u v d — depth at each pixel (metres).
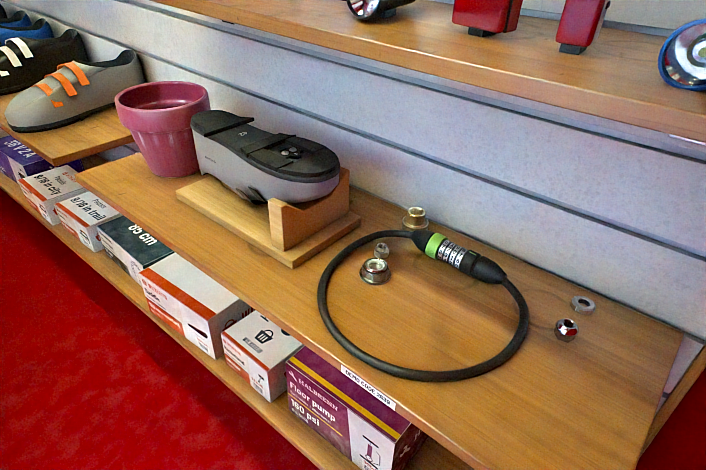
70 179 1.217
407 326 0.529
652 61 0.360
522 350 0.506
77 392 1.189
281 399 0.785
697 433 0.598
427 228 0.675
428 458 0.710
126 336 1.339
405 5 0.525
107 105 1.010
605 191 0.522
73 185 1.193
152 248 0.977
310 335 0.514
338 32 0.416
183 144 0.751
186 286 0.856
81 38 1.173
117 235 1.010
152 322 1.385
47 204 1.140
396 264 0.618
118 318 1.395
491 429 0.430
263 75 0.809
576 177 0.535
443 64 0.363
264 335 0.792
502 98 0.551
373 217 0.708
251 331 0.799
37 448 1.071
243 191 0.670
